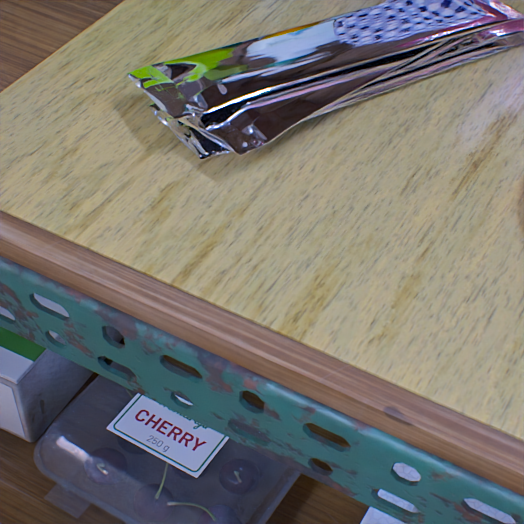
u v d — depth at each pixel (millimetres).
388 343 275
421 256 300
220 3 396
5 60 364
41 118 339
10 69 361
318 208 313
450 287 291
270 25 387
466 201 318
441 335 278
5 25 381
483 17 364
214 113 324
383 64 347
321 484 595
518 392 265
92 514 575
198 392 301
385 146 337
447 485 266
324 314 282
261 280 290
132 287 287
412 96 357
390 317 282
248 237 303
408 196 319
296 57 339
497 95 360
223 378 287
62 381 607
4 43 372
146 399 549
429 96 358
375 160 331
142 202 312
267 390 280
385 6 371
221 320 280
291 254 298
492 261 300
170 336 290
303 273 293
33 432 599
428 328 280
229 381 286
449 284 292
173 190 316
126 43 374
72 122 339
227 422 305
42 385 583
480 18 363
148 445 528
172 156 328
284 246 300
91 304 299
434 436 257
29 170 320
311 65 335
